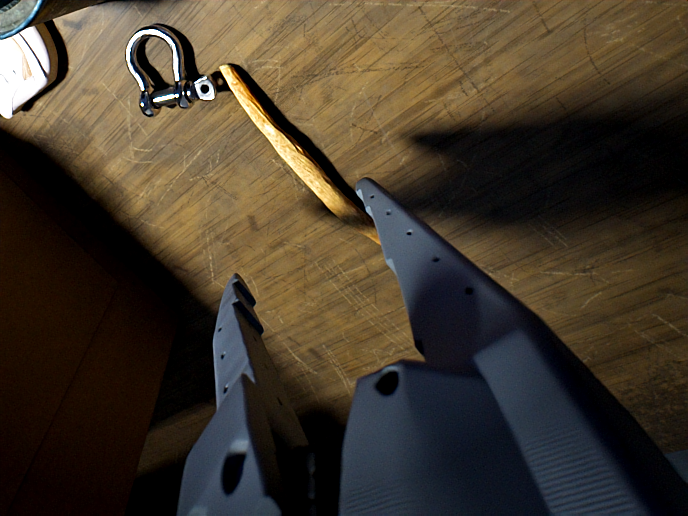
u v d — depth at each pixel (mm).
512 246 138
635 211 124
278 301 176
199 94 146
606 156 122
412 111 135
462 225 141
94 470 131
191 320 196
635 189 122
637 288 130
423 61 130
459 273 61
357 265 159
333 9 134
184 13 150
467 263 62
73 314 161
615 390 142
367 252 156
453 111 131
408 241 75
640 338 134
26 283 158
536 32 118
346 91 140
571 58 117
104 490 129
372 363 170
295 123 149
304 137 150
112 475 133
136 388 158
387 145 141
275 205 162
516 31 120
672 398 137
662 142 117
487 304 53
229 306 103
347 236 156
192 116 162
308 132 149
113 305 176
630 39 112
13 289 153
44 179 198
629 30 111
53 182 197
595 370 142
